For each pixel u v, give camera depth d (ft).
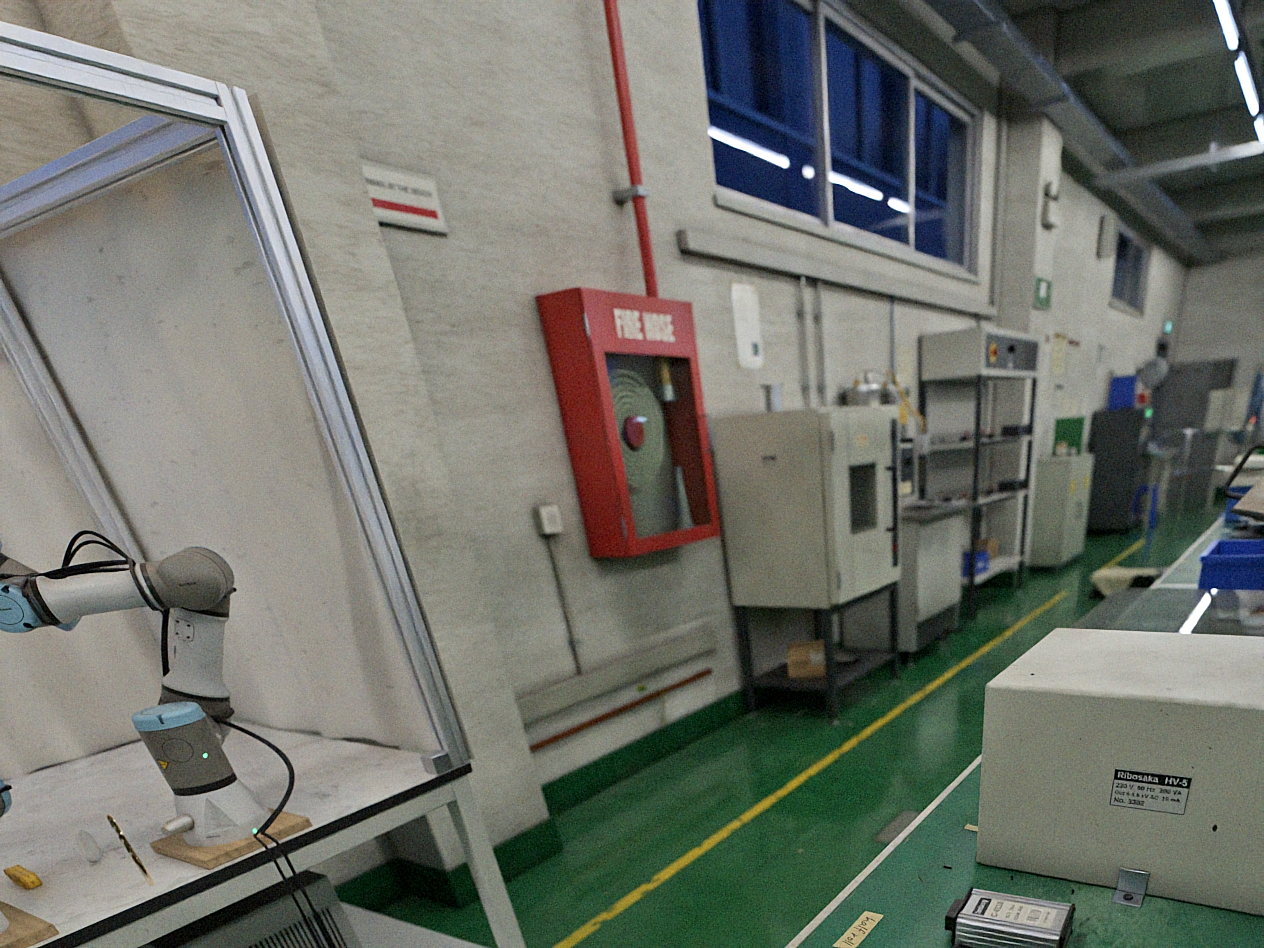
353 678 5.383
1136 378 28.302
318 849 4.409
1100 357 27.780
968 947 2.345
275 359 4.198
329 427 4.032
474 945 6.280
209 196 3.836
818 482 10.890
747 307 11.420
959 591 16.564
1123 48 16.180
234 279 4.028
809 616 14.826
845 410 10.964
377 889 8.414
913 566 14.542
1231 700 2.310
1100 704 2.477
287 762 4.227
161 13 4.926
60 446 5.242
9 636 5.321
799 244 12.126
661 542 10.036
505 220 8.014
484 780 8.314
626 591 10.624
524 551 9.094
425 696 4.785
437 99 7.203
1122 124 23.020
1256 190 29.457
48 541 5.418
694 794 10.711
